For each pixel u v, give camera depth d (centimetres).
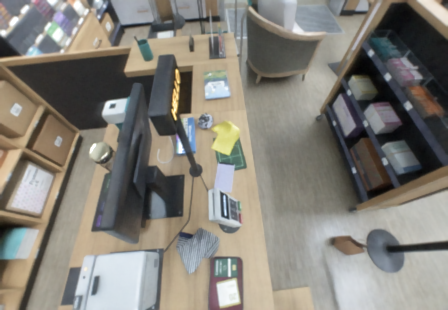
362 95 136.6
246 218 66.1
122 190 34.0
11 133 130.1
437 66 97.4
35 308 128.4
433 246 104.4
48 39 160.6
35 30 154.8
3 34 132.7
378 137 124.7
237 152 78.2
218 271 58.1
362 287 131.9
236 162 76.1
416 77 102.8
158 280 57.3
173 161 77.1
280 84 230.4
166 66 39.0
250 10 172.2
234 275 57.6
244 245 62.1
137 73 106.6
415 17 106.3
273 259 141.9
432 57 99.5
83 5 204.5
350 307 126.6
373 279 134.0
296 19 302.9
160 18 182.7
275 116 206.6
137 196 46.6
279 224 153.8
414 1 102.0
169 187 64.0
